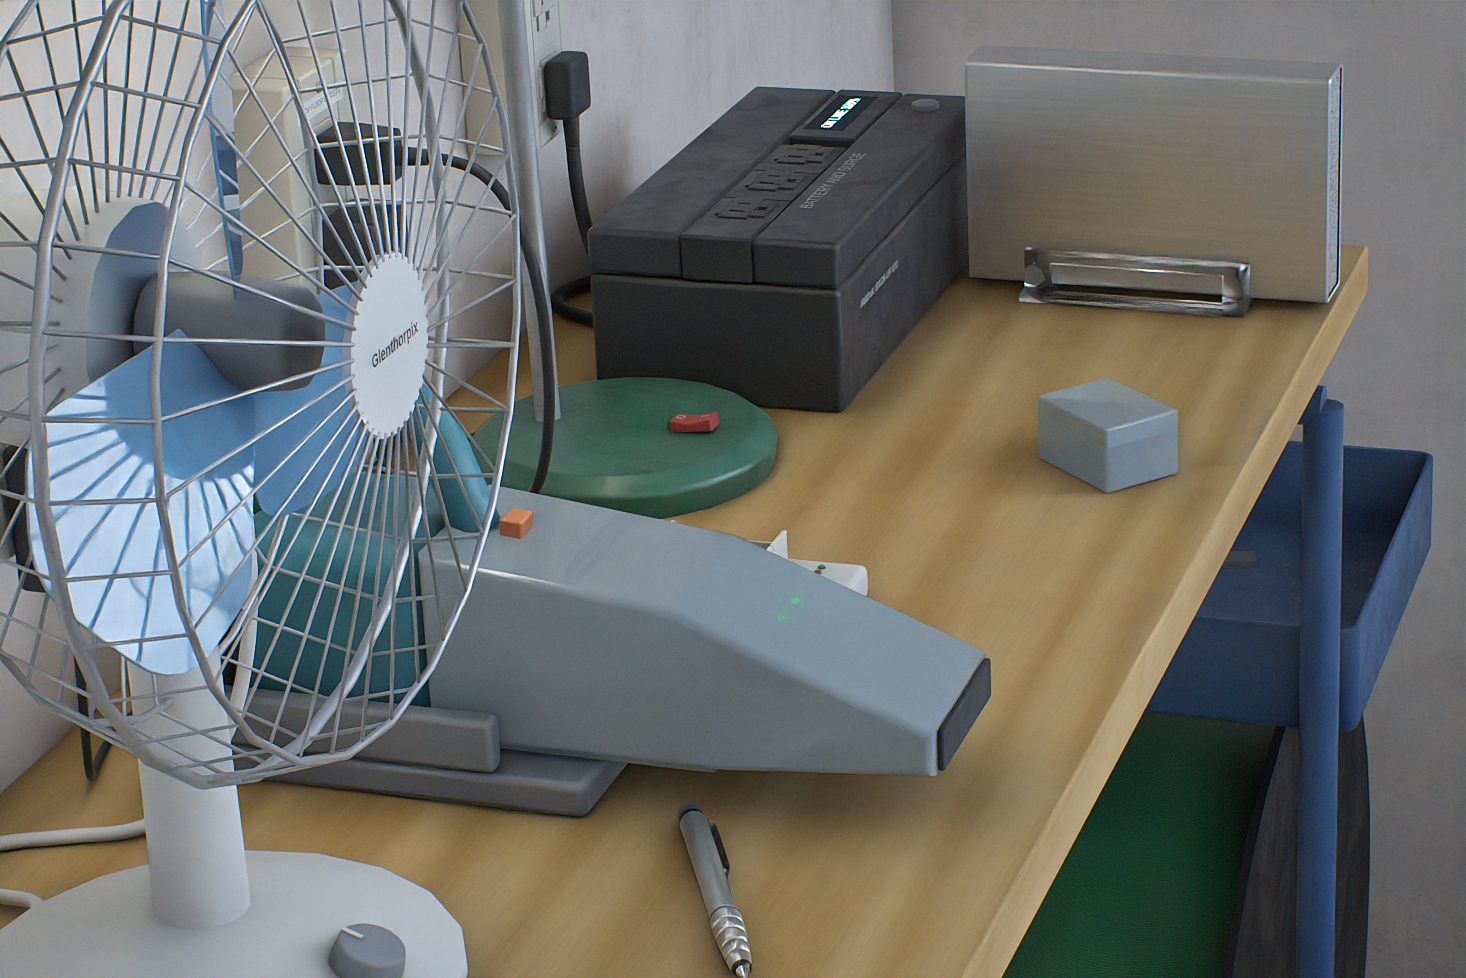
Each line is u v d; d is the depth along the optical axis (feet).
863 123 6.758
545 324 5.543
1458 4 8.326
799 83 8.156
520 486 5.849
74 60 5.052
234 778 4.072
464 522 4.929
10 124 4.901
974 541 5.675
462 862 4.757
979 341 6.529
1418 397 8.716
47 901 4.608
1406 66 8.421
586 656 4.822
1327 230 6.510
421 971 4.380
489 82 4.339
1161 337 6.503
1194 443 6.016
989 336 6.551
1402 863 9.198
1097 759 5.024
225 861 4.337
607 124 7.036
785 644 4.774
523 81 5.829
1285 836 7.810
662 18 7.280
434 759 4.894
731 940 4.451
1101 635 5.325
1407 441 8.768
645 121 7.235
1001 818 4.800
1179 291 6.656
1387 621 7.455
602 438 5.957
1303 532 6.963
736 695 4.767
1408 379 8.708
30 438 3.924
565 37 6.468
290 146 5.450
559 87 6.363
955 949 4.481
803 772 4.955
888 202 6.369
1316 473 6.891
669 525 4.996
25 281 4.001
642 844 4.780
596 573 4.842
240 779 4.089
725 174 6.499
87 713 4.899
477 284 6.486
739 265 6.173
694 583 4.837
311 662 4.957
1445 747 9.038
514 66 5.819
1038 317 6.634
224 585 3.752
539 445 5.948
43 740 5.124
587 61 6.414
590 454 5.898
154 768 3.907
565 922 4.593
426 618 4.885
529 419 6.062
